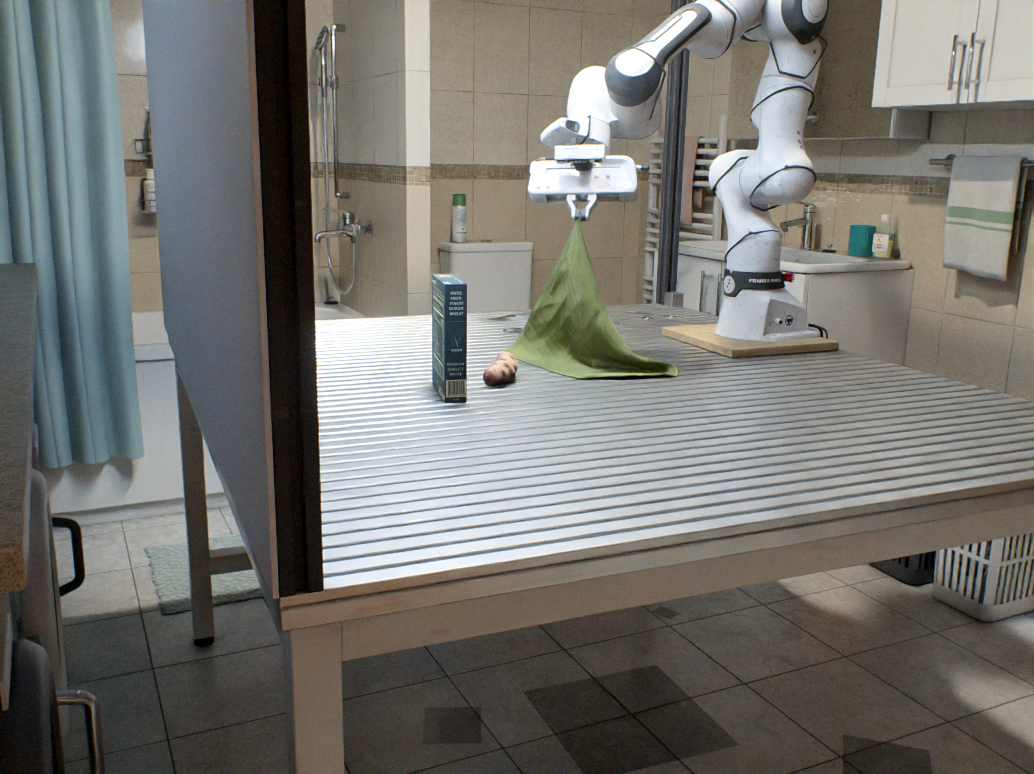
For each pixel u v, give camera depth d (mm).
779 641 2375
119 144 2742
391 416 1464
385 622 914
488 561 942
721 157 2063
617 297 4504
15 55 2569
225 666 2211
